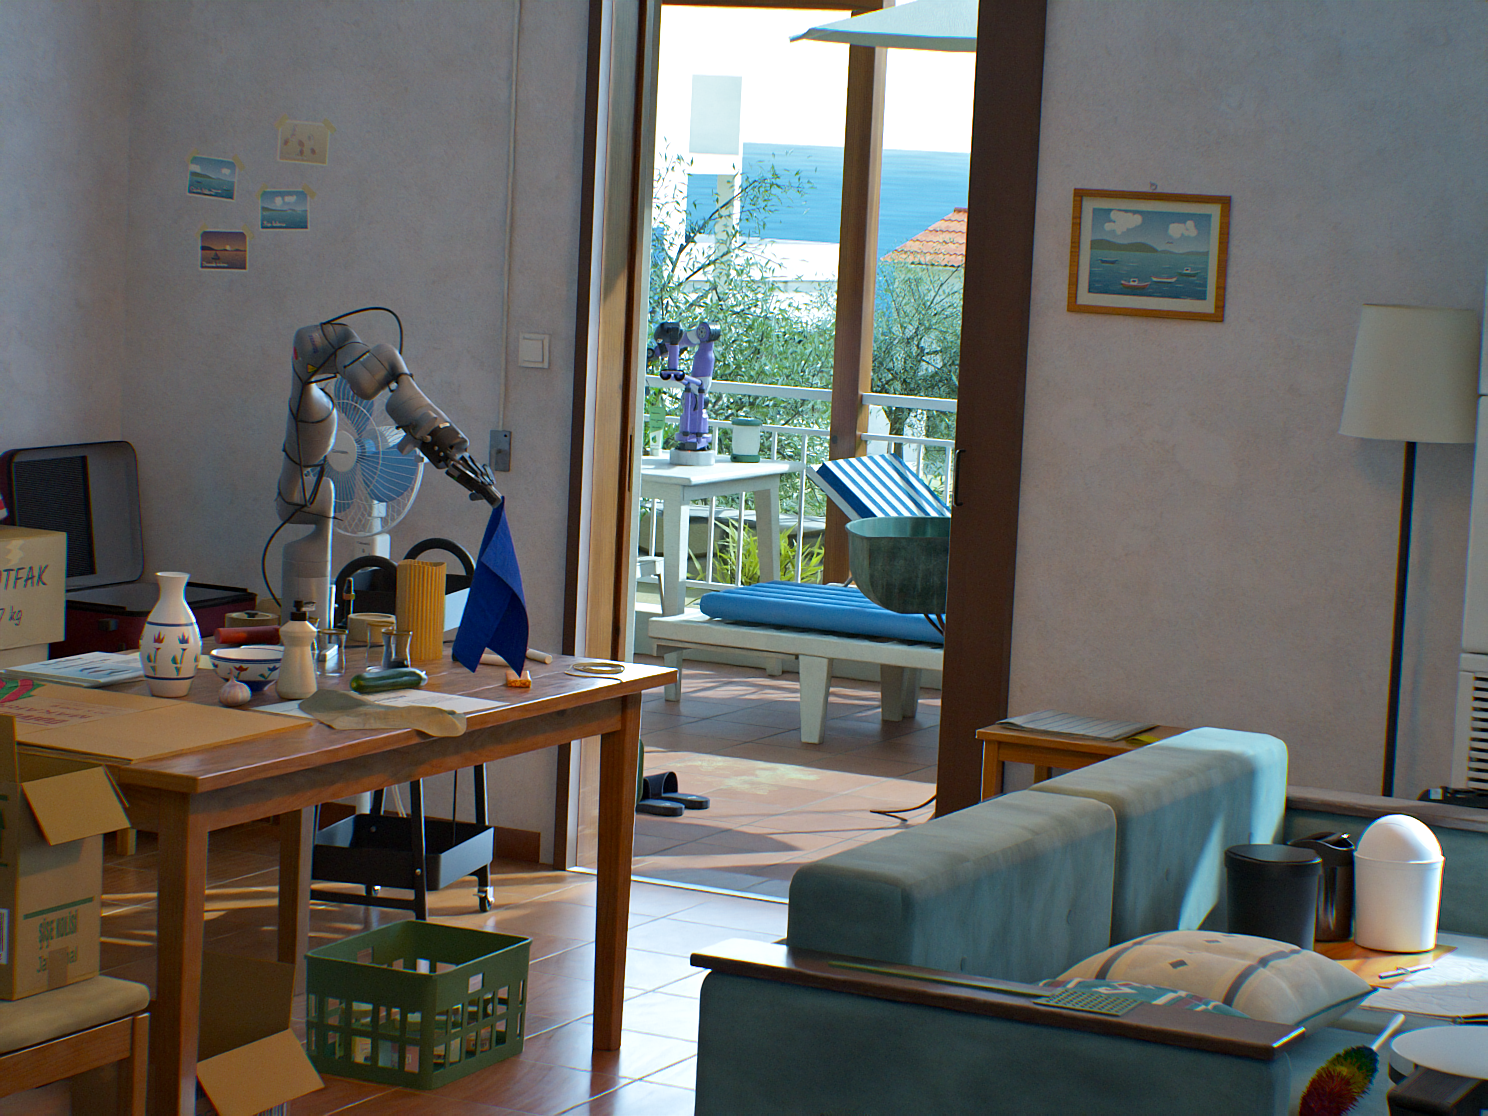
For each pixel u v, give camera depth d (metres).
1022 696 8.406
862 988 5.141
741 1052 5.241
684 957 8.056
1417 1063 4.940
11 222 9.023
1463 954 6.429
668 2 12.559
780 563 13.691
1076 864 5.845
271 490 9.303
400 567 7.140
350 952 7.087
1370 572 8.008
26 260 9.089
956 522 8.400
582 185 8.768
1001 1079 5.059
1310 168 7.999
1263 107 8.037
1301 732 8.108
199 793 5.856
